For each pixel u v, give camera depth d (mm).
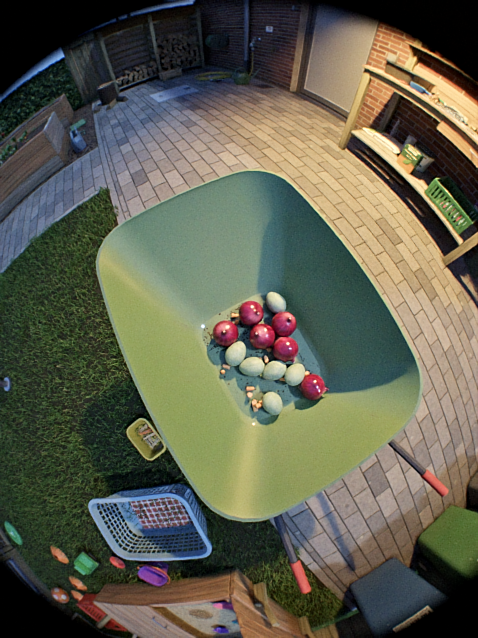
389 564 679
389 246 1211
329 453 467
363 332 559
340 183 1329
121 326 480
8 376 970
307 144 1443
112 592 557
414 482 882
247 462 529
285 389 694
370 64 761
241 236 669
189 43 1575
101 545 766
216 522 861
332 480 397
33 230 1269
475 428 933
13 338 1055
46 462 847
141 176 1339
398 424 430
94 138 1577
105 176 1365
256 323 686
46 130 965
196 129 1496
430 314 1112
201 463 445
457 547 422
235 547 820
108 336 1068
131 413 965
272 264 722
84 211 1276
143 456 859
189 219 596
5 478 795
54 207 1321
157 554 636
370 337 546
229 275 710
